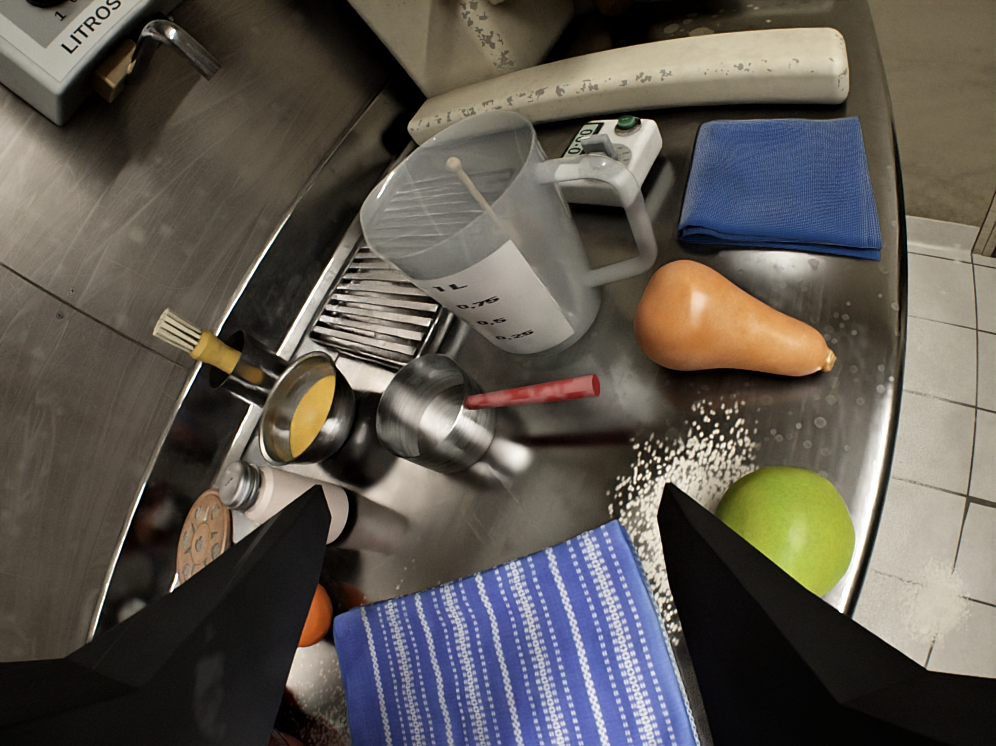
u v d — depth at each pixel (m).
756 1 0.394
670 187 0.346
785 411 0.231
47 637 0.363
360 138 0.572
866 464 0.193
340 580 0.354
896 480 0.761
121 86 0.304
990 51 0.405
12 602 0.331
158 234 0.425
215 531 0.344
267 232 0.528
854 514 0.187
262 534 0.075
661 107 0.382
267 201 0.517
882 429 0.194
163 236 0.430
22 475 0.343
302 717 0.310
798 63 0.268
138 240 0.409
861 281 0.229
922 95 0.580
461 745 0.231
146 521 0.449
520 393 0.278
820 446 0.211
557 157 0.443
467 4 0.423
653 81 0.358
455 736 0.236
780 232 0.267
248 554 0.069
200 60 0.254
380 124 0.589
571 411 0.310
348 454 0.414
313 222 0.552
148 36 0.231
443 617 0.274
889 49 0.549
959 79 0.493
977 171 0.618
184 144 0.419
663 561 0.234
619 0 0.483
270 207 0.522
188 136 0.419
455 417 0.360
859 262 0.234
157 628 0.051
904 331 0.205
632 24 0.500
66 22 0.217
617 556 0.234
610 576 0.234
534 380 0.338
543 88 0.433
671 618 0.218
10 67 0.208
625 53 0.386
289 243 0.534
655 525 0.246
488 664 0.249
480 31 0.453
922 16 0.449
